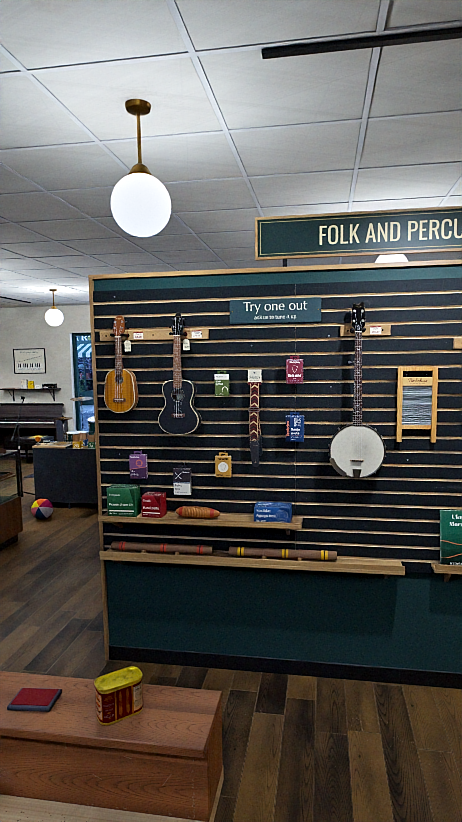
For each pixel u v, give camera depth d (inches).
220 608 122.17
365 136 97.86
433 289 106.26
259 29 65.68
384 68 74.92
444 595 113.46
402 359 108.74
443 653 114.89
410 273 107.34
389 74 76.52
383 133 96.65
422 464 110.45
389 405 110.19
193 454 118.32
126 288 117.34
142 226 84.04
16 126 91.75
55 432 392.82
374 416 110.93
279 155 106.40
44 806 44.93
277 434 114.71
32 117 88.45
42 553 199.49
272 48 69.38
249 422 113.40
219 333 114.32
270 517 111.79
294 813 83.83
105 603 125.80
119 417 120.20
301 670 120.05
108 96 81.79
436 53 71.38
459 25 65.16
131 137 96.94
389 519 113.37
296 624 119.61
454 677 114.53
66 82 77.53
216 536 119.59
